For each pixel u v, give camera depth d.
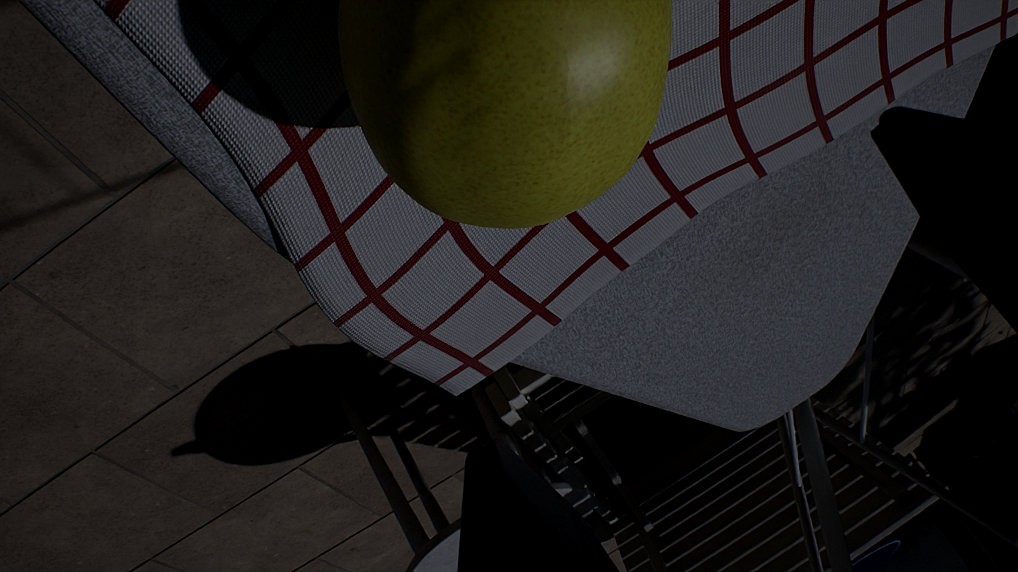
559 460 1.913
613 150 0.192
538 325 0.362
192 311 1.517
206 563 2.168
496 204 0.195
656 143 0.312
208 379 1.664
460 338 0.345
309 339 1.714
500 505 0.062
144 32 0.196
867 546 1.559
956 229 0.061
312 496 2.152
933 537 5.924
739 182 0.353
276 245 0.271
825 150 0.367
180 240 1.390
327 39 0.222
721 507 2.049
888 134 0.061
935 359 3.693
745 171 0.349
